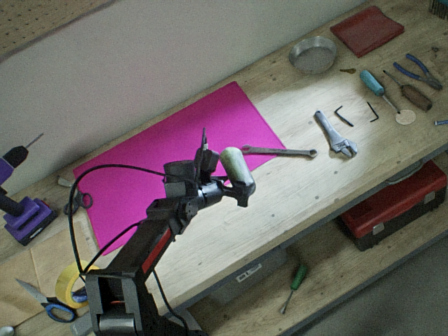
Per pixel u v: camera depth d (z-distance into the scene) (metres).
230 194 1.103
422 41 1.511
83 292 1.243
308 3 1.572
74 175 1.498
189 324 1.682
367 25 1.587
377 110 1.396
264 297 1.875
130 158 1.489
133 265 0.792
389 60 1.495
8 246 1.401
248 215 1.291
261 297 1.878
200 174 1.079
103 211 1.396
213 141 1.457
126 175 1.454
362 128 1.372
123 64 1.405
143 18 1.343
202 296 1.361
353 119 1.396
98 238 1.347
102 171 1.483
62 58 1.310
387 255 1.866
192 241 1.282
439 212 1.920
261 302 1.866
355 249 1.907
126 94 1.475
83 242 1.348
